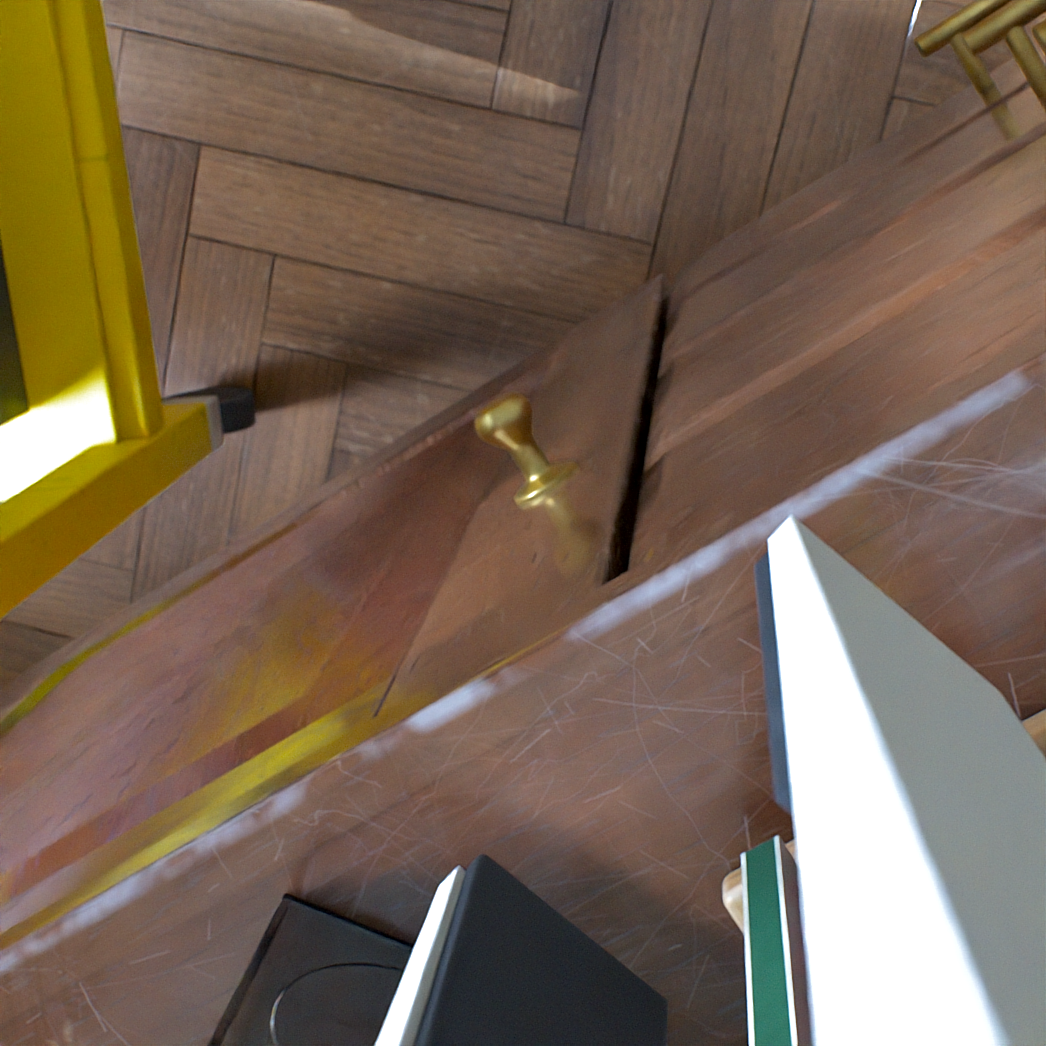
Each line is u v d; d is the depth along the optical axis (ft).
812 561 0.283
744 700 1.139
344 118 3.857
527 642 1.174
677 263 3.862
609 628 1.137
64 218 3.258
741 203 3.809
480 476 2.461
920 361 1.398
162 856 1.241
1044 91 2.365
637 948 1.200
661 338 2.706
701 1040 1.214
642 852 1.179
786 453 1.385
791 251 2.500
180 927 1.237
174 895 1.231
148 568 4.220
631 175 3.819
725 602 1.122
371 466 3.318
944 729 0.234
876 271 1.913
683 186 3.813
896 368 1.426
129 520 4.190
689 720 1.148
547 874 1.192
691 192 3.815
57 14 3.192
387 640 1.772
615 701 1.150
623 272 3.881
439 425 3.256
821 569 0.282
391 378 4.013
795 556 0.291
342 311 3.982
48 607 4.280
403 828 1.195
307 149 3.886
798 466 1.323
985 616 1.104
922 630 0.315
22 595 2.744
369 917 1.217
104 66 3.277
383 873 1.206
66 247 3.273
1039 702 1.116
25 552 2.766
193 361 4.057
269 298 3.994
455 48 3.787
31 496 2.975
